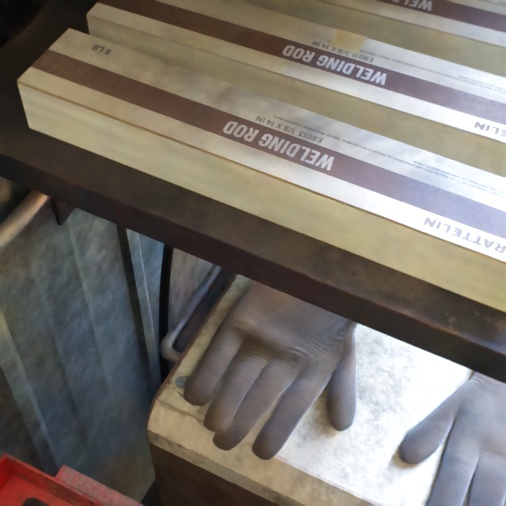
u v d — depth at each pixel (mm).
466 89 621
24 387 972
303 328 910
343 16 686
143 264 1160
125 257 1097
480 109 608
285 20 668
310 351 891
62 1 756
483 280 549
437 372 885
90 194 632
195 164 600
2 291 871
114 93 619
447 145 612
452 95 617
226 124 600
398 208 554
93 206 642
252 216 610
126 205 621
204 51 648
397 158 580
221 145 588
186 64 666
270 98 615
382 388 874
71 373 1082
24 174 655
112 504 756
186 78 628
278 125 599
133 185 628
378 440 841
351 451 834
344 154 582
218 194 612
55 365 1034
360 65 636
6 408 965
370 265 584
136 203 617
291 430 833
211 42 653
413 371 886
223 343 889
